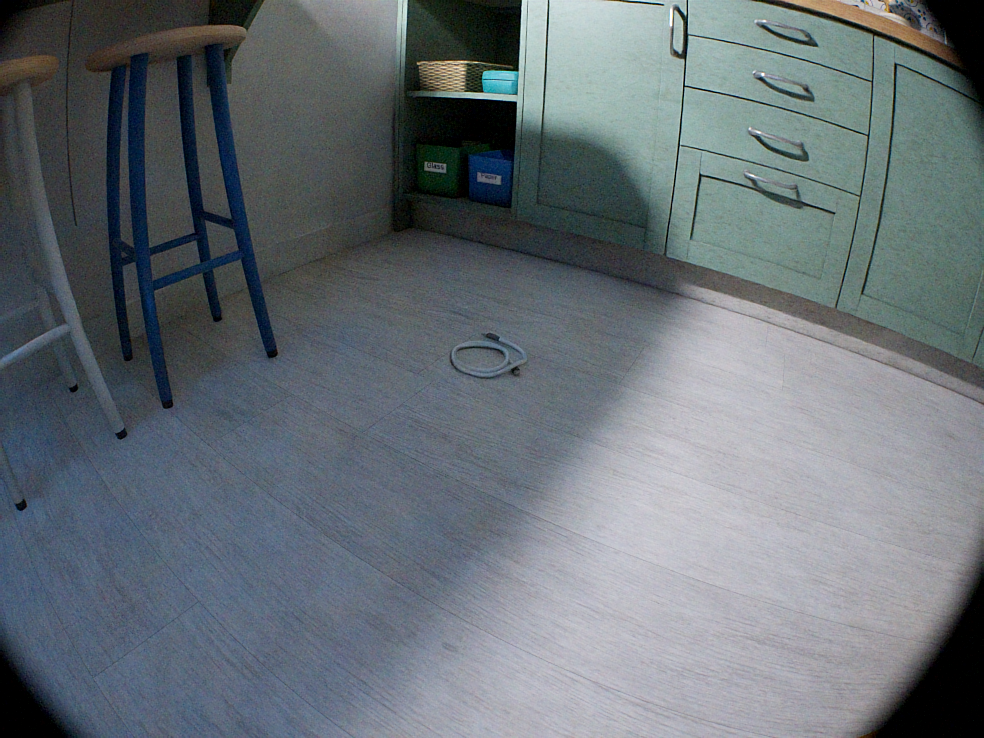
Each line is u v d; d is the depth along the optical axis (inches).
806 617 18.68
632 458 30.67
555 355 41.78
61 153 29.56
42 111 26.37
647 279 56.06
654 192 49.21
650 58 43.79
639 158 48.95
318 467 28.96
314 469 28.78
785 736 13.05
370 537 24.61
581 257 59.68
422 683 17.46
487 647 19.23
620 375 39.36
